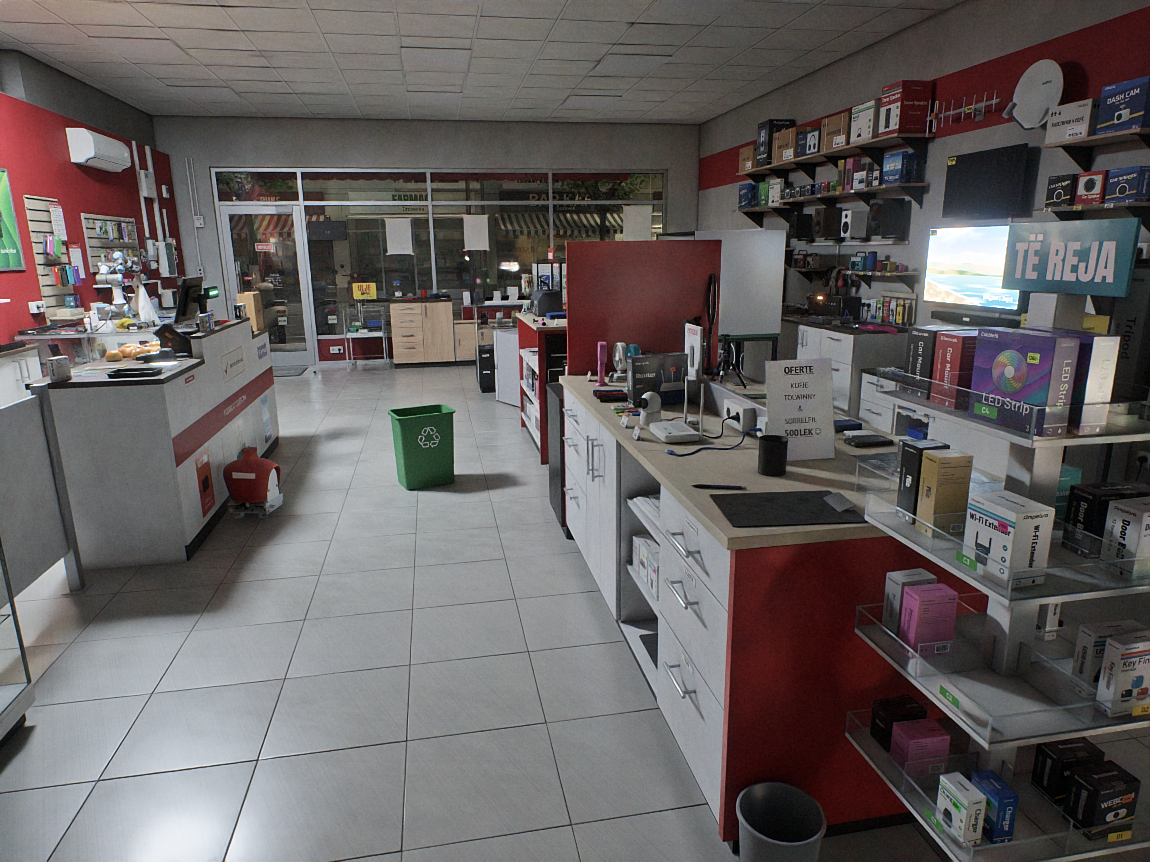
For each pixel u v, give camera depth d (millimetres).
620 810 2049
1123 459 4188
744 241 6413
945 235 5410
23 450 3055
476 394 7978
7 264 5532
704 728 1911
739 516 1741
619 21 5589
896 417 5575
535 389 5620
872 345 5934
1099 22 4208
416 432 4734
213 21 5447
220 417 4404
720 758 1807
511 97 8331
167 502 3658
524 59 6658
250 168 9466
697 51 6480
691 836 1955
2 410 2924
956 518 1399
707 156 10125
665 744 2319
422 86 7703
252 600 3320
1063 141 4164
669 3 5154
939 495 1381
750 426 2486
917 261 5899
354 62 6688
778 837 1790
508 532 4076
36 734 2411
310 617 3158
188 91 7724
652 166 10329
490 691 2610
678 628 2079
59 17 5345
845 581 1704
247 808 2078
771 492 1907
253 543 3971
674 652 2130
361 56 6484
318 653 2873
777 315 6635
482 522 4229
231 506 4351
